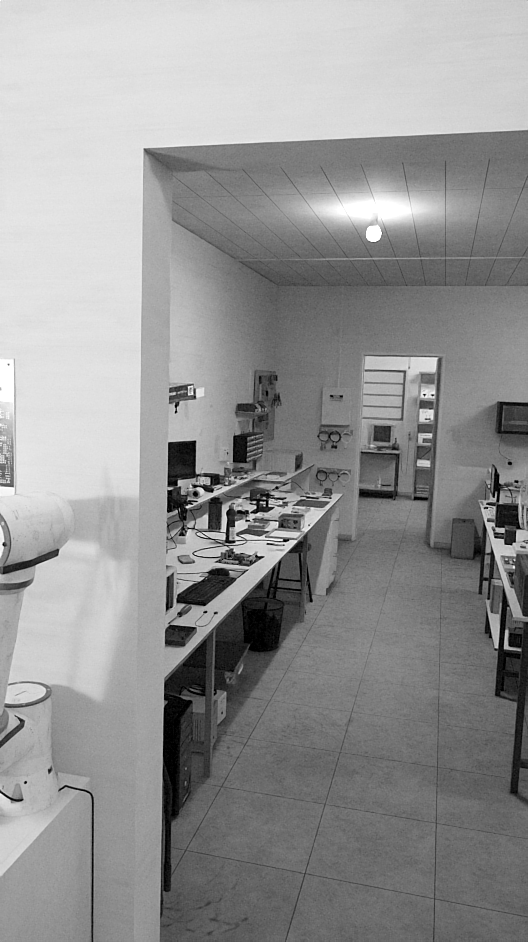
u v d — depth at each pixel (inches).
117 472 56.31
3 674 49.22
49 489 57.91
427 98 47.85
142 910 62.36
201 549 162.27
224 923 92.43
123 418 55.67
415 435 439.24
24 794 54.54
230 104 51.00
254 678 169.28
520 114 46.62
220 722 146.87
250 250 235.11
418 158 53.16
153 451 58.34
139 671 58.37
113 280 54.59
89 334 55.56
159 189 56.22
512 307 295.65
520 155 51.72
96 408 56.12
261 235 210.60
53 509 49.42
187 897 96.85
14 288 56.64
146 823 61.99
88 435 56.54
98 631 58.30
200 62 51.17
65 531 50.23
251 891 98.40
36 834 52.29
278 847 107.92
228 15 50.34
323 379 317.62
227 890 98.44
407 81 48.03
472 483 307.38
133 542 56.66
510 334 297.01
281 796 121.28
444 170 142.07
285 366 321.03
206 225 199.54
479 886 100.90
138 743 59.12
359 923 93.20
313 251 233.18
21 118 54.89
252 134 50.87
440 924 93.49
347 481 317.20
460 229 193.98
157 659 62.09
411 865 104.85
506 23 46.22
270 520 198.80
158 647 62.14
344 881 101.00
